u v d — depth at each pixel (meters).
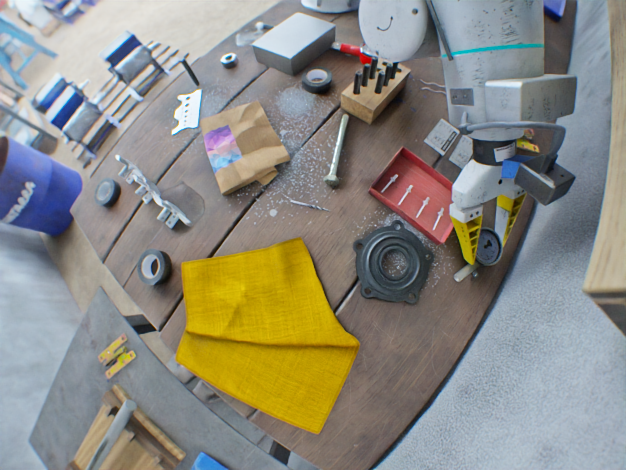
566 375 0.140
